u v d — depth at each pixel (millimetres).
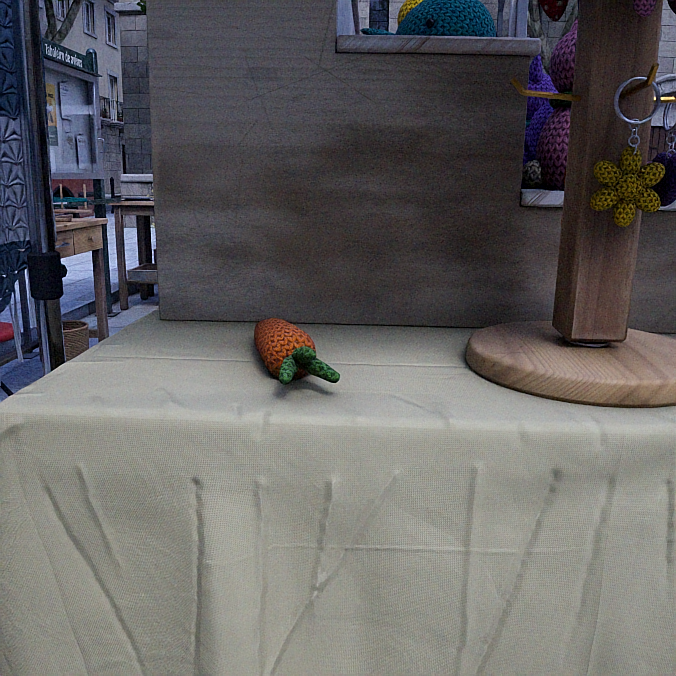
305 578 405
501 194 570
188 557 397
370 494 378
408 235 583
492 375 437
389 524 384
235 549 386
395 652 413
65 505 395
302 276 597
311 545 398
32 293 653
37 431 378
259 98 560
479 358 454
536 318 596
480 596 393
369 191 575
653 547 379
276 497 386
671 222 567
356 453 371
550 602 391
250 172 576
